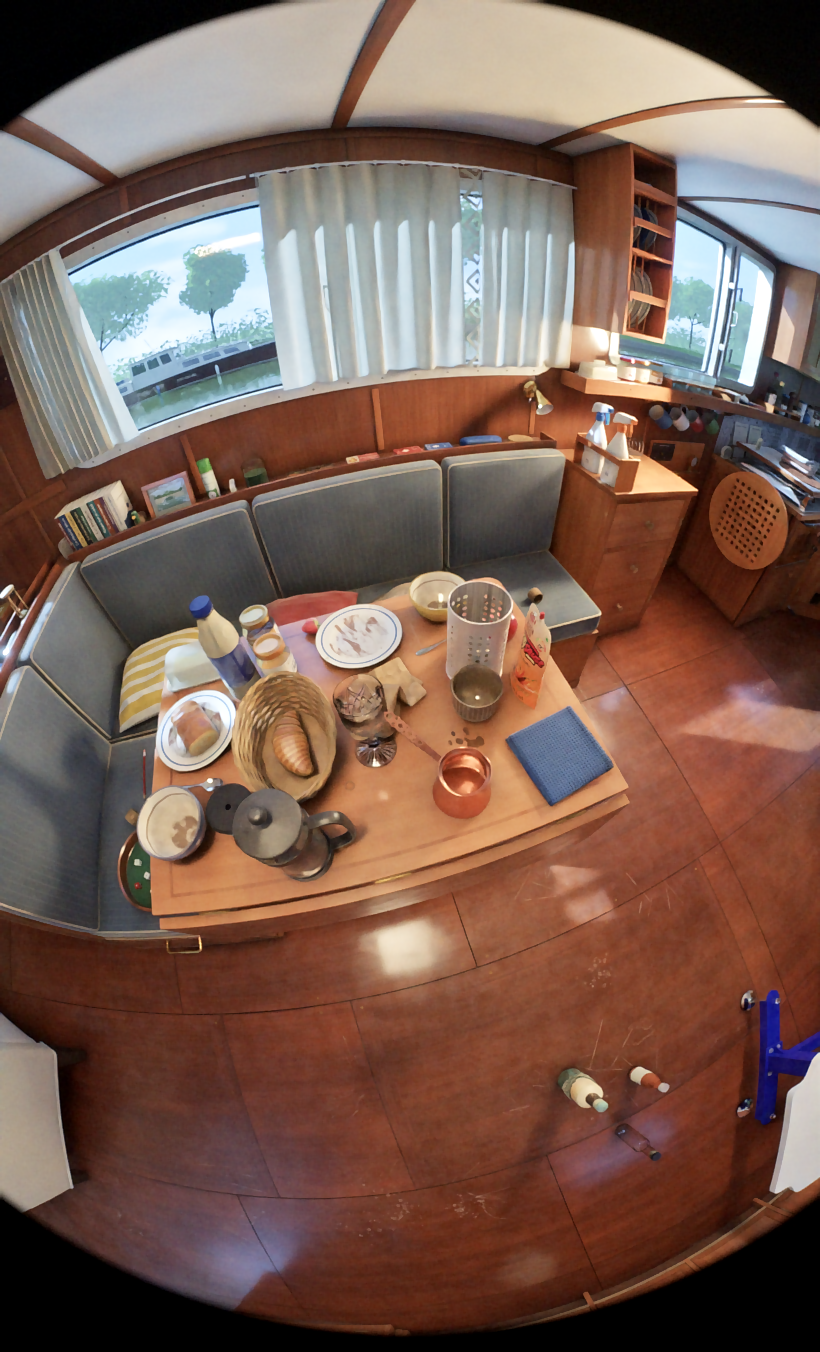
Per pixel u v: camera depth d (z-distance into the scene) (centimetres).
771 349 103.1
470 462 116.4
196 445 104.8
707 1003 74.6
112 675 113.6
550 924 104.1
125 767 100.0
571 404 126.9
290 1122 62.3
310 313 83.2
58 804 71.1
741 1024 64.8
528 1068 73.6
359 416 115.0
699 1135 39.9
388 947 103.6
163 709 79.0
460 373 110.5
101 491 97.3
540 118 29.9
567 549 155.6
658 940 93.9
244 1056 77.2
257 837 43.5
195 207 47.6
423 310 88.5
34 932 92.5
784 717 139.7
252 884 55.3
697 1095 52.1
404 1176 49.4
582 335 104.7
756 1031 60.6
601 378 108.4
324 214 59.7
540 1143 54.2
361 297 83.3
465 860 59.0
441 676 80.7
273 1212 34.0
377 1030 85.7
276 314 79.8
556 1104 63.4
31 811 60.8
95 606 109.3
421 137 43.6
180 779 67.9
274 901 53.9
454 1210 38.2
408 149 47.1
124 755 102.8
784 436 152.7
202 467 104.1
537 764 65.6
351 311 84.5
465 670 71.4
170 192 40.7
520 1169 48.1
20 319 45.1
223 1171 44.0
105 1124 44.8
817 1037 39.3
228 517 107.1
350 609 92.8
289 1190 42.5
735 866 103.7
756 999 66.1
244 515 108.6
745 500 142.1
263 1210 34.0
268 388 101.9
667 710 150.8
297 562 126.5
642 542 138.7
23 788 60.5
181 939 80.8
